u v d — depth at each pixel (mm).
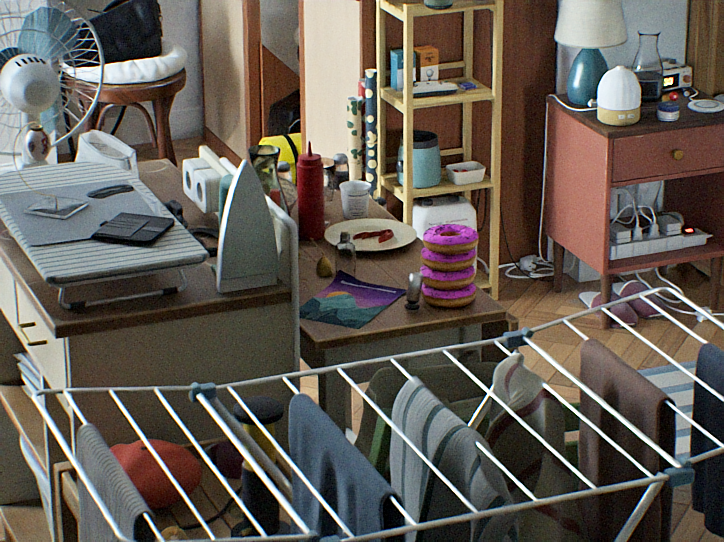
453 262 4005
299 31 6290
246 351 3872
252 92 6834
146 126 7320
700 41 5944
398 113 5948
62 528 3766
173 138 7374
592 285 6109
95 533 3026
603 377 3300
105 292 3840
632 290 5946
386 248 4298
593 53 5751
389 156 5984
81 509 3092
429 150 5809
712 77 6023
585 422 3394
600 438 3325
